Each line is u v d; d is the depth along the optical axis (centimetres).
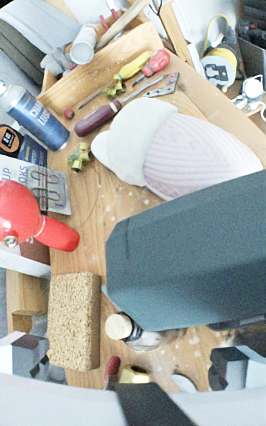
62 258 30.6
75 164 34.4
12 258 27.6
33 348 6.5
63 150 42.0
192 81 32.7
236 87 110.2
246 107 99.7
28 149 40.3
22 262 29.1
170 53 39.6
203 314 6.2
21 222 20.3
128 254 7.5
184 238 6.5
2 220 18.9
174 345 19.4
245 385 6.3
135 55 41.9
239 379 6.3
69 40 70.5
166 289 6.4
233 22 100.4
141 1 37.7
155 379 18.8
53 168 41.1
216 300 5.9
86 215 31.6
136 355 20.6
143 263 7.0
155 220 7.3
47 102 45.4
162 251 6.7
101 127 38.8
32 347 6.5
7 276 36.1
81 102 47.5
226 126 26.2
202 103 29.7
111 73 44.2
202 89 30.9
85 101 46.7
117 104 36.6
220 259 5.7
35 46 77.0
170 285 6.3
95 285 24.6
